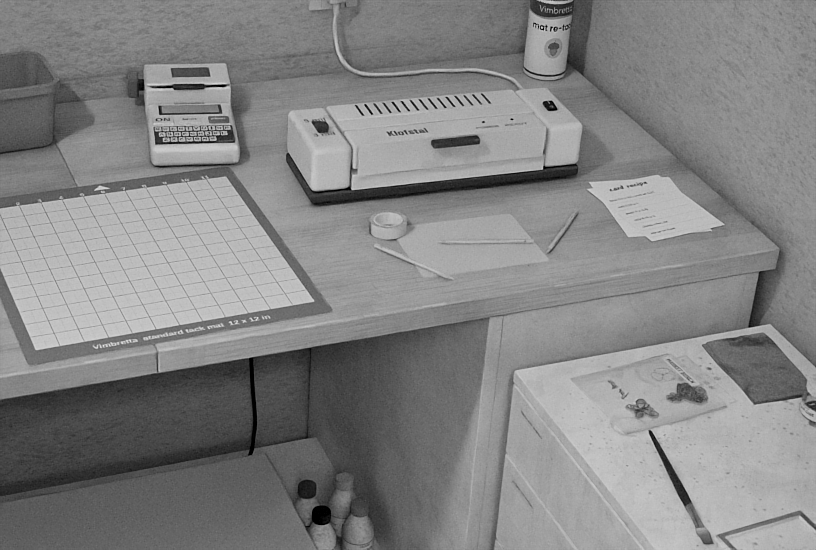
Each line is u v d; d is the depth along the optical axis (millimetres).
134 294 1802
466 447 2026
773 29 1953
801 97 1921
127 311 1773
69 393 2454
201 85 2147
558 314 1941
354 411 2408
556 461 1831
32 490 2449
